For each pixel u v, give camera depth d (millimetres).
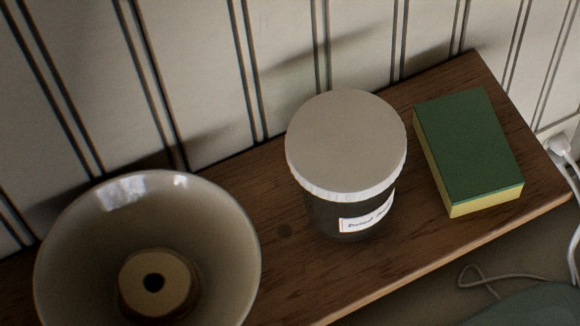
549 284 1378
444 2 886
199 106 814
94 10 654
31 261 843
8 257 847
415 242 883
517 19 992
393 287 871
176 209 842
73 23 653
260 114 883
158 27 703
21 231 825
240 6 734
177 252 839
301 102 896
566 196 922
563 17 1039
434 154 887
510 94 1130
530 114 1212
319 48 839
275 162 907
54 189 801
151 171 826
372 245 878
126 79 733
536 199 914
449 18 914
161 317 803
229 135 877
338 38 842
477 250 1484
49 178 784
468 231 893
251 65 807
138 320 815
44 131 731
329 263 867
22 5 621
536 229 1508
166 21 702
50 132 736
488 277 1465
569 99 1241
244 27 758
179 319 821
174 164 872
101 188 817
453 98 915
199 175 894
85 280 816
